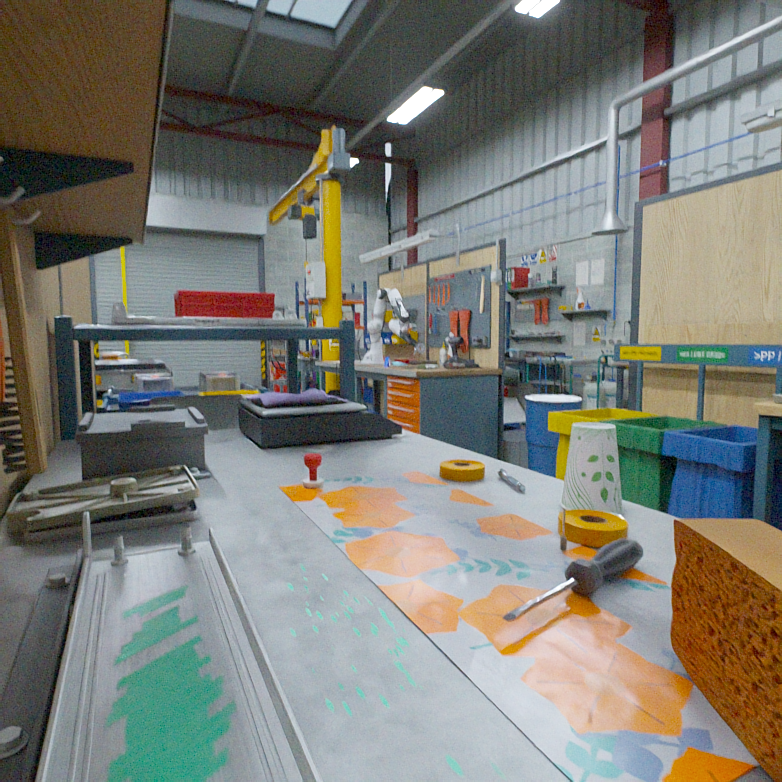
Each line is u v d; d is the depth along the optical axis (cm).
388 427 123.6
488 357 444.3
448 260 493.8
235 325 149.2
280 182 1134.3
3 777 27.4
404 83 958.8
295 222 1142.3
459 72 920.3
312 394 121.5
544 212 791.8
